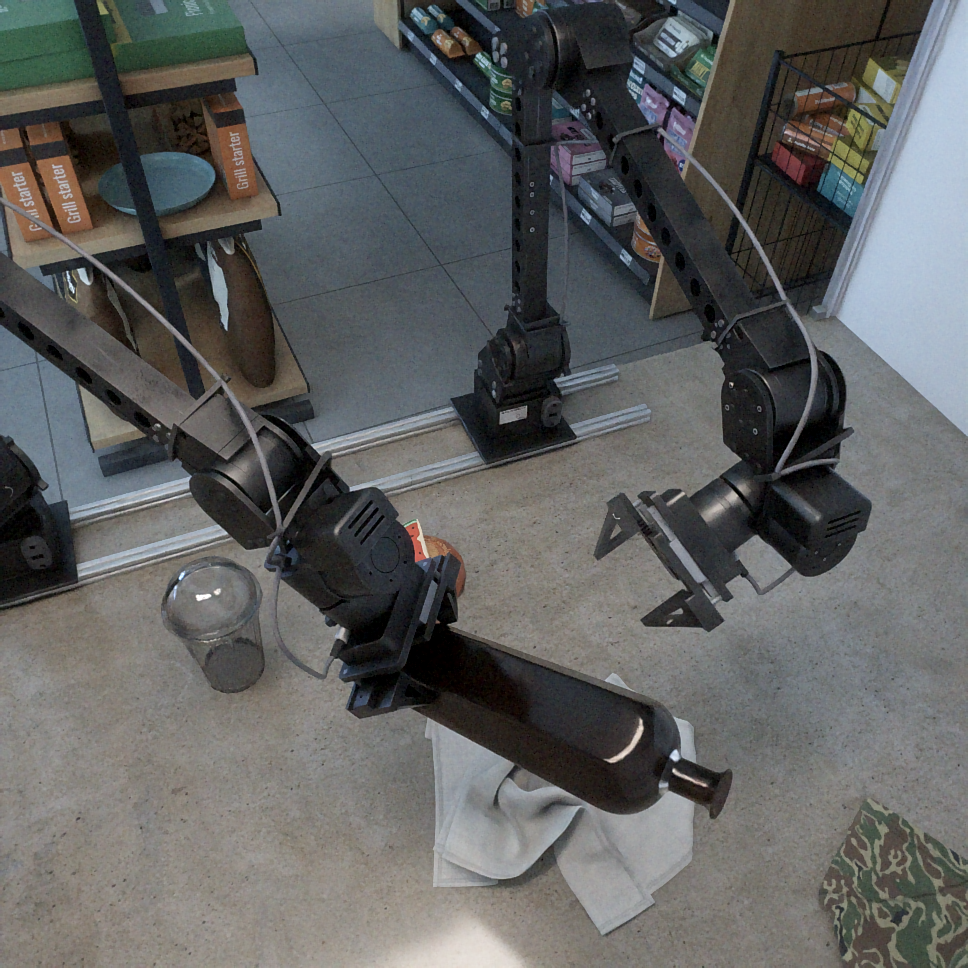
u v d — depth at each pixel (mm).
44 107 1590
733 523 720
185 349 2015
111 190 1909
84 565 1095
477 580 1116
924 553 1159
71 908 849
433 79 3697
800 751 970
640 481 1235
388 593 642
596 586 1113
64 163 1712
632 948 835
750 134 2276
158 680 1014
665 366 1401
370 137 3351
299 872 875
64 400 2351
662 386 1369
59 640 1047
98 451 2228
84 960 819
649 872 880
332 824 907
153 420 652
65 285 2003
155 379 663
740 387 678
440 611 789
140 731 972
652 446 1281
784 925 851
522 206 999
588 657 1045
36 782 931
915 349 1354
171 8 1709
